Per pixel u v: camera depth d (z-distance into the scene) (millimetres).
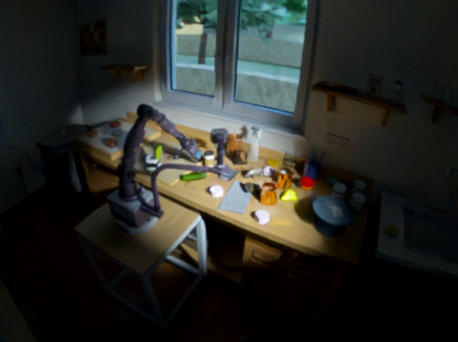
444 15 854
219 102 1883
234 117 1844
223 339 1452
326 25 1238
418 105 1167
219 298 1738
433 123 1154
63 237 2048
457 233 1130
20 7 1617
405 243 1385
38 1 1712
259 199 1390
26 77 1927
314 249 1091
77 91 2694
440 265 915
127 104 2331
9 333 796
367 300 1233
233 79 1763
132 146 1119
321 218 1118
